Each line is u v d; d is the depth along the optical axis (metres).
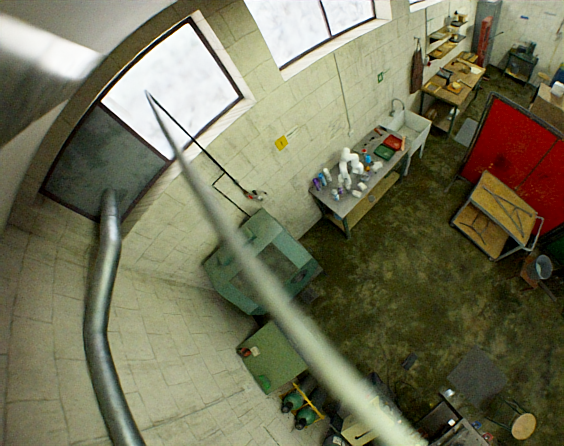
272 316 0.156
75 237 1.112
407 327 2.249
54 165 0.885
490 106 1.334
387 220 2.930
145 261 1.725
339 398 0.112
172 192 1.509
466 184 2.597
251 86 1.336
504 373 1.352
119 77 0.891
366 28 1.514
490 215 1.631
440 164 2.900
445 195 2.693
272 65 1.302
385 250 2.774
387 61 1.895
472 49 2.868
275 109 1.595
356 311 2.596
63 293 0.844
